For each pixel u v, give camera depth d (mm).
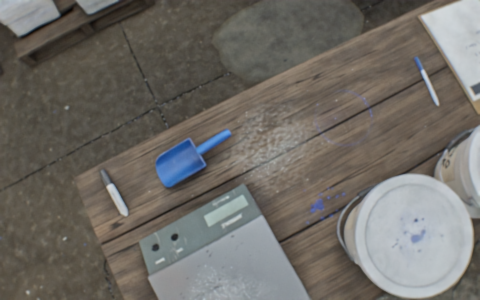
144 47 1911
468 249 608
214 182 874
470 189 649
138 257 839
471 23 942
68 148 1795
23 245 1685
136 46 1915
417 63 919
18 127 1838
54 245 1679
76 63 1911
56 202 1730
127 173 889
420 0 1909
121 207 854
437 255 614
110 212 868
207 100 1820
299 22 1902
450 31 938
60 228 1698
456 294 1539
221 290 732
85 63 1907
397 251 620
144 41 1920
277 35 1889
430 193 641
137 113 1822
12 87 1899
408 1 1910
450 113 887
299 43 1872
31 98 1875
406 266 612
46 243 1683
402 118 890
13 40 1974
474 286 1542
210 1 1961
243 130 902
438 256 613
